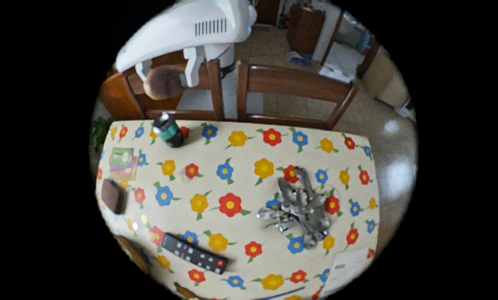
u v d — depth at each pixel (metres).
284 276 0.250
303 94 0.392
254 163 0.368
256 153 0.380
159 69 0.130
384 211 1.007
